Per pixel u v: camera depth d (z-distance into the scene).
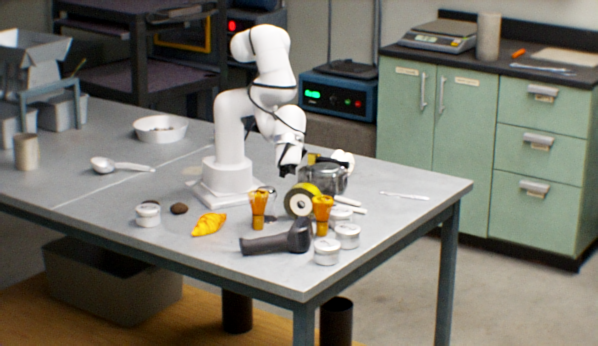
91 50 6.232
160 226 2.561
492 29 4.176
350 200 2.715
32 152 2.948
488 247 4.513
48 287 3.628
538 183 4.172
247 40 2.526
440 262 2.965
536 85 4.053
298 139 2.478
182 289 3.547
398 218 2.629
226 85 4.879
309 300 2.281
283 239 2.390
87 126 3.399
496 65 4.157
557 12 4.535
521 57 4.315
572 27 4.494
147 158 3.078
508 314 3.926
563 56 4.300
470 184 2.895
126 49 6.225
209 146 3.197
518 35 4.660
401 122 4.492
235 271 2.318
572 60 4.229
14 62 3.192
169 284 3.472
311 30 5.370
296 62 5.488
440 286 2.989
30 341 3.239
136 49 4.391
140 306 3.363
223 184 2.725
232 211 2.666
